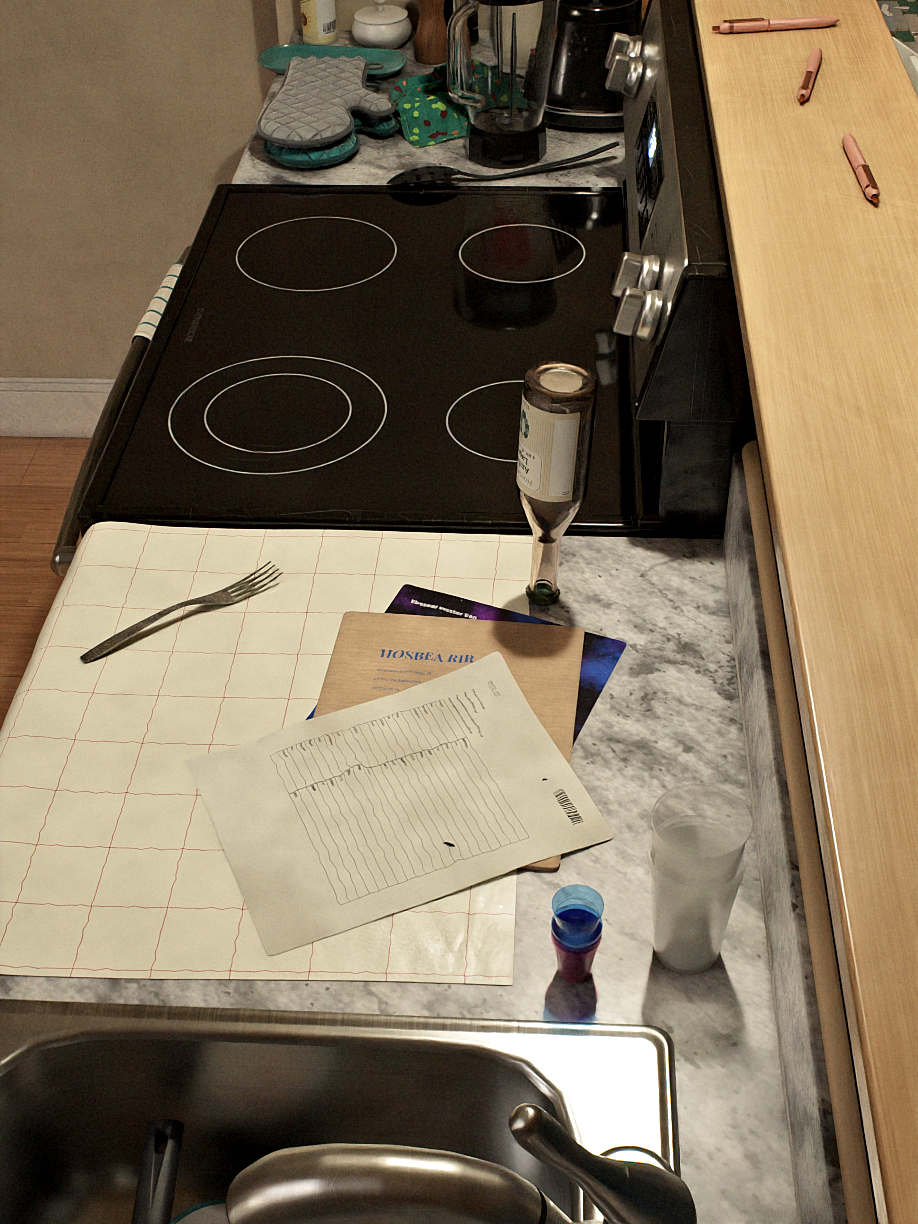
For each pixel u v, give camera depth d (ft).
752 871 3.792
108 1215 3.700
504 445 5.216
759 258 4.110
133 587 4.690
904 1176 2.079
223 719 4.240
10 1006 3.515
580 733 4.174
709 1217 3.104
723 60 5.209
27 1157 3.558
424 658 4.394
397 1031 3.448
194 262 6.260
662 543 4.813
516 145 6.896
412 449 5.208
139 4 8.899
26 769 4.089
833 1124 2.893
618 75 5.990
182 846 3.888
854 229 4.229
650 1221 2.500
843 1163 2.813
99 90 9.242
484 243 6.362
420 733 4.160
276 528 4.925
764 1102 3.301
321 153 6.949
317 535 4.877
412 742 4.132
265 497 5.012
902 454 3.392
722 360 4.433
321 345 5.752
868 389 3.600
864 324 3.831
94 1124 3.628
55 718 4.244
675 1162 3.184
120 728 4.221
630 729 4.182
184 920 3.707
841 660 2.878
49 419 10.722
